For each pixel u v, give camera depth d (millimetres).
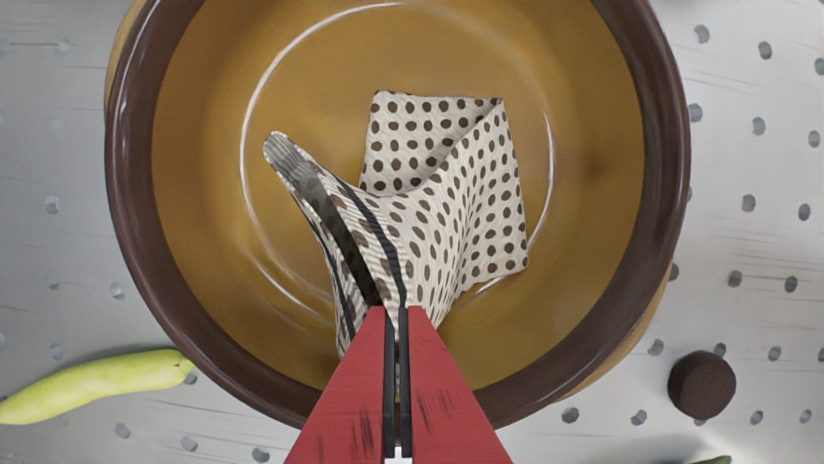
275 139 150
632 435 294
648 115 193
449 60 253
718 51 263
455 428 74
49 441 294
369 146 245
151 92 190
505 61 253
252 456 294
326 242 137
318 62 252
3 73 261
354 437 73
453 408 78
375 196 158
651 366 288
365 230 124
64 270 278
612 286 204
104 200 272
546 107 256
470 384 219
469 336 259
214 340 200
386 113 244
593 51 215
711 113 268
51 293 280
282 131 257
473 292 269
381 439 74
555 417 292
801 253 280
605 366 208
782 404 294
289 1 235
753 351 288
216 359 195
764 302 284
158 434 292
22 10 256
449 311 270
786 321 286
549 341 217
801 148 271
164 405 289
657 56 179
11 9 256
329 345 253
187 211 227
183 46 198
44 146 268
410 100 249
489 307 266
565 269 247
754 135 270
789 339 287
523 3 230
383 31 251
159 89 194
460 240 192
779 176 273
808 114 268
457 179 199
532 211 263
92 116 266
